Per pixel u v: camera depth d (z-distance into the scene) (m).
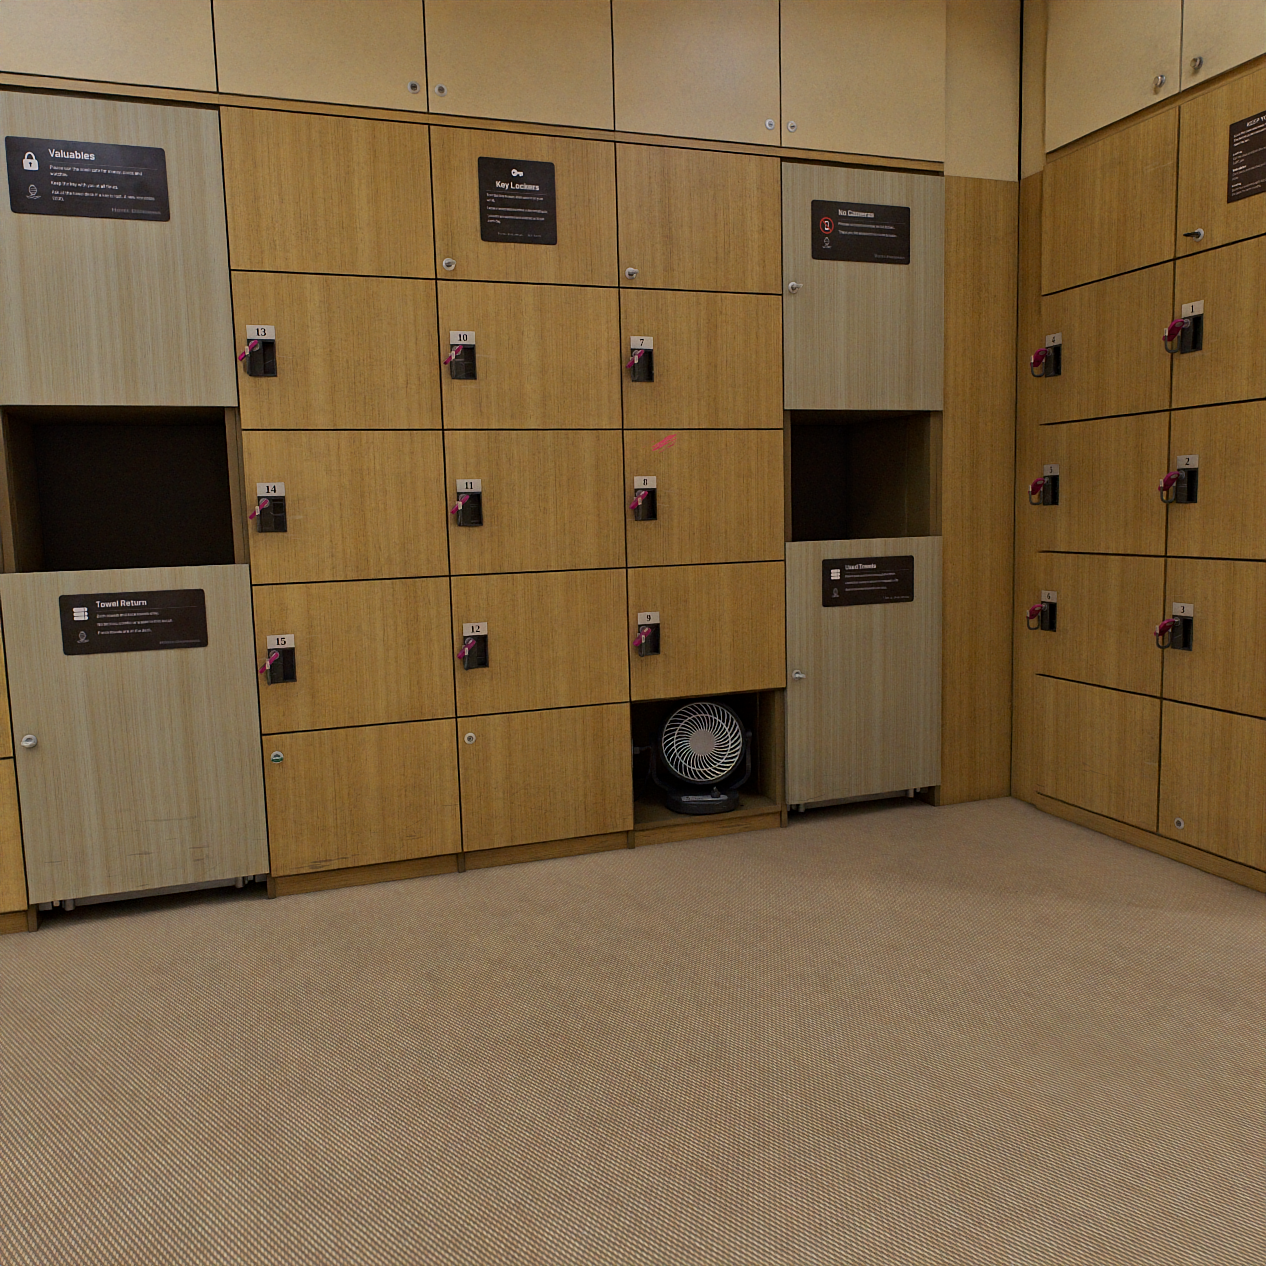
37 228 2.204
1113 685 2.743
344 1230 1.342
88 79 2.211
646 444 2.694
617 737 2.746
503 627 2.617
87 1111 1.629
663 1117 1.572
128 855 2.381
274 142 2.338
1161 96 2.488
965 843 2.784
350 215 2.405
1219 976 1.981
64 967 2.159
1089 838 2.798
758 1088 1.643
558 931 2.276
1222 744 2.442
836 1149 1.483
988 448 3.063
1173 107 2.472
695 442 2.738
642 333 2.662
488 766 2.639
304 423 2.416
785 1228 1.324
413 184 2.444
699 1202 1.378
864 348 2.875
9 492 2.260
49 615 2.282
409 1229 1.341
